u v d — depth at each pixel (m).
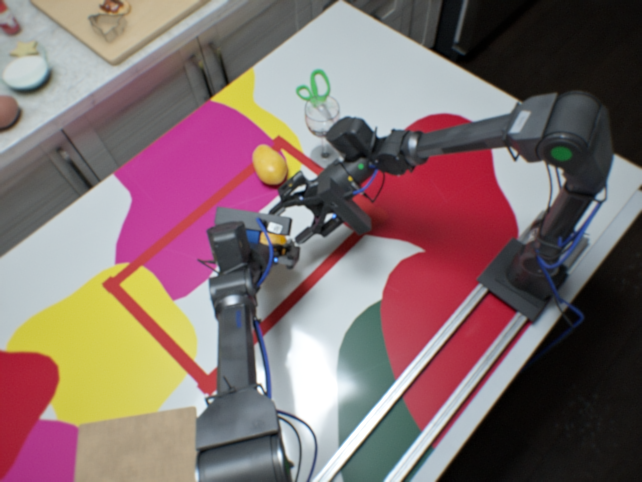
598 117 0.654
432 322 0.999
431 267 1.054
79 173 1.214
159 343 1.003
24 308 1.050
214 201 1.153
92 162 1.264
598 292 1.819
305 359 0.976
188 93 1.368
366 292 1.034
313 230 0.971
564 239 0.819
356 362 0.969
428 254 1.068
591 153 0.633
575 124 0.637
